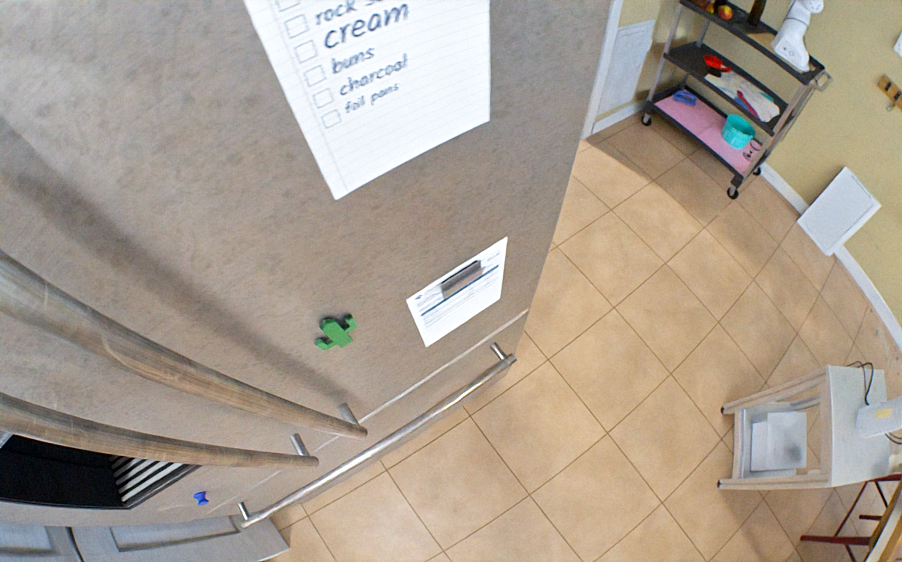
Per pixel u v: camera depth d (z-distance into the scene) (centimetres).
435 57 19.4
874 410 56.1
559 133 33.3
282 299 28.8
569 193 178.5
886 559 33.0
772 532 99.4
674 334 143.5
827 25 86.8
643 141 192.8
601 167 185.1
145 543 60.3
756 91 139.9
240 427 41.6
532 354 145.8
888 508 57.4
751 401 107.9
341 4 13.9
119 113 11.3
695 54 156.2
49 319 9.9
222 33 11.9
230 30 12.0
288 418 32.1
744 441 107.3
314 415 37.4
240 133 16.4
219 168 17.1
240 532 99.3
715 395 130.1
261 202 20.6
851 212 126.5
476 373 98.5
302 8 13.0
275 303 28.6
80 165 11.4
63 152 10.3
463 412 138.2
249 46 13.1
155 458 22.7
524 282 62.0
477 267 44.8
